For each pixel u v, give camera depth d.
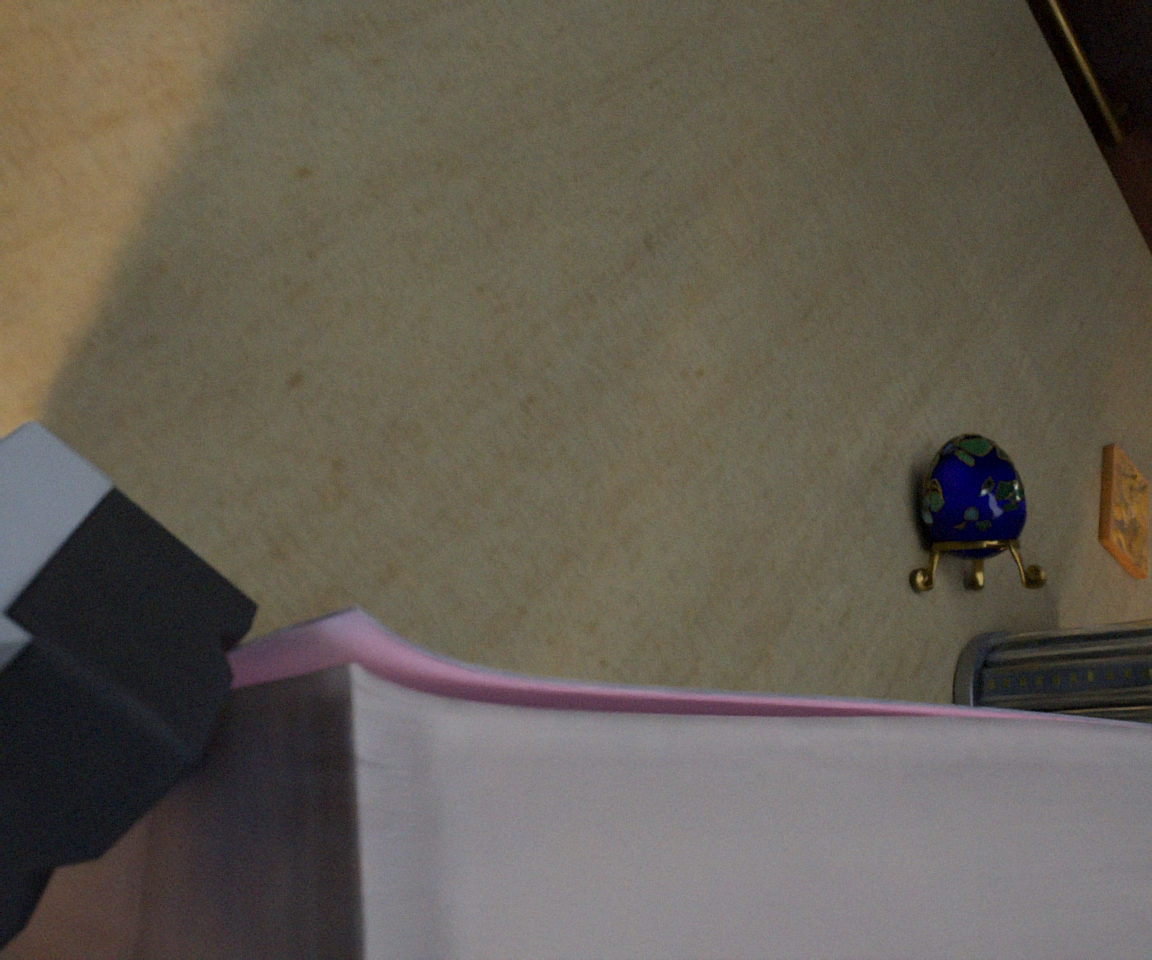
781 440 0.372
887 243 0.452
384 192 0.285
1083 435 0.532
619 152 0.353
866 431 0.408
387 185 0.287
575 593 0.295
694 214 0.371
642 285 0.344
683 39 0.391
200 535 0.230
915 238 0.469
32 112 0.229
